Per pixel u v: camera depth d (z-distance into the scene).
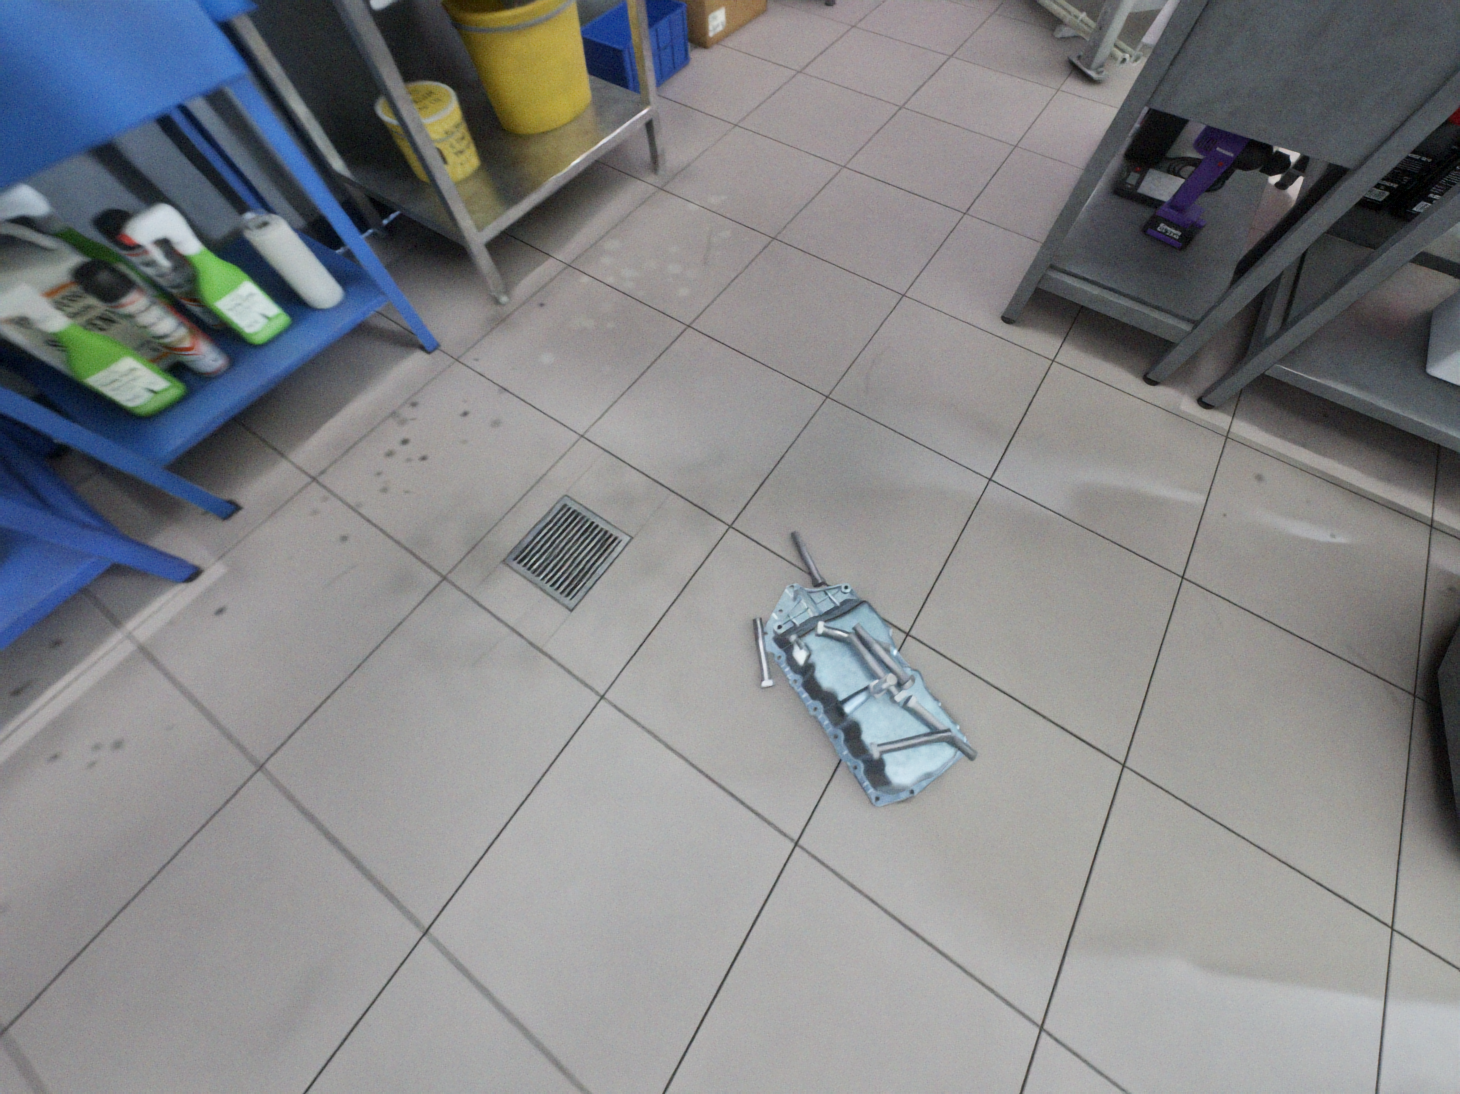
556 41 1.332
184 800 0.921
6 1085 0.761
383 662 1.027
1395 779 0.945
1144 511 1.181
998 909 0.858
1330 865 0.887
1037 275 1.289
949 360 1.373
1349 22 0.773
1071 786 0.937
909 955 0.831
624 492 1.196
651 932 0.842
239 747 0.960
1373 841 0.902
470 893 0.864
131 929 0.841
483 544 1.137
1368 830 0.909
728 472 1.221
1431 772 0.950
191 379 1.091
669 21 1.847
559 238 1.576
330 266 1.242
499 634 1.052
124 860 0.882
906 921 0.850
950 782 0.939
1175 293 1.245
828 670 0.906
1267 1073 0.773
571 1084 0.764
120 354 0.961
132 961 0.823
